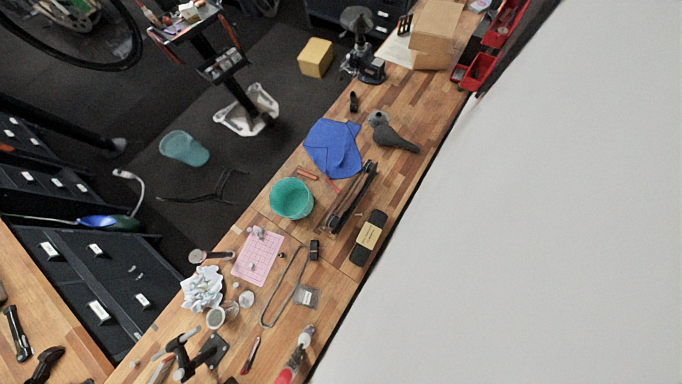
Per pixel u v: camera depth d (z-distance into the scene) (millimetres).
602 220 90
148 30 1100
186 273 1586
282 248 780
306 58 2090
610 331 68
